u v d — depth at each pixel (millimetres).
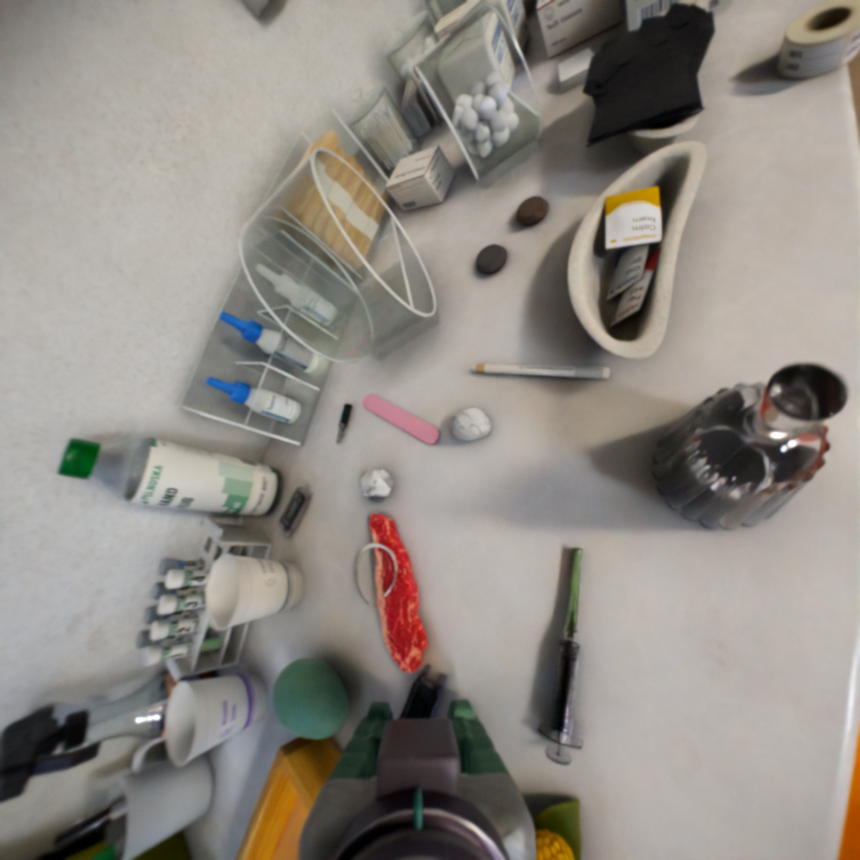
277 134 424
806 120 213
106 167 291
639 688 177
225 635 366
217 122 363
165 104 318
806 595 150
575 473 238
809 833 121
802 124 213
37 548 285
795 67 219
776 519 167
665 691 169
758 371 192
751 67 248
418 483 312
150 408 357
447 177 426
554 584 222
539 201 319
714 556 178
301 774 228
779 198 210
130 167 306
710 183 242
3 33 219
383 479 313
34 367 272
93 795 329
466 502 279
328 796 110
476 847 87
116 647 346
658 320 202
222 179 380
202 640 341
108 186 295
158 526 376
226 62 356
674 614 180
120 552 345
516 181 367
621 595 198
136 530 357
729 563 173
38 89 242
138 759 313
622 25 354
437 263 396
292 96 430
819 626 143
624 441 226
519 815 101
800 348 182
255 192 416
